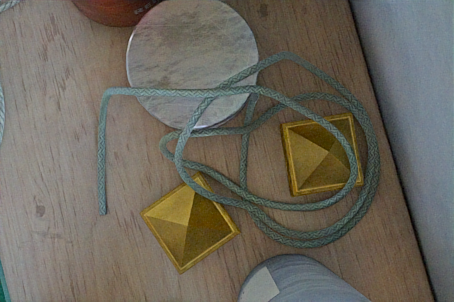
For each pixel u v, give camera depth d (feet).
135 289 1.688
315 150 1.601
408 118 1.525
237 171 1.704
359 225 1.699
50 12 1.724
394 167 1.709
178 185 1.686
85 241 1.694
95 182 1.701
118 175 1.703
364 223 1.699
